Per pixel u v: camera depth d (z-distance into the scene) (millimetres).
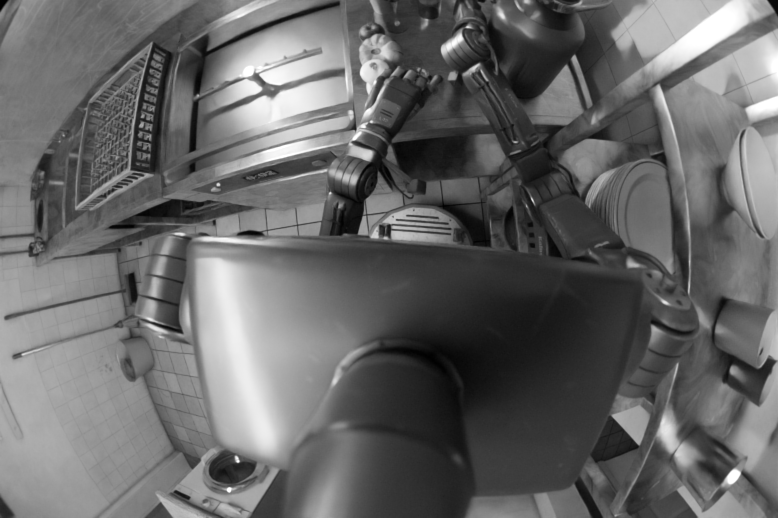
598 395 120
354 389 90
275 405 145
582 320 117
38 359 811
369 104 390
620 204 384
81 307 1330
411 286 126
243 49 670
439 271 124
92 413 1194
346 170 386
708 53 77
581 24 264
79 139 684
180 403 1839
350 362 133
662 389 235
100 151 641
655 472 229
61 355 1047
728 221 177
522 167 403
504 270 121
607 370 118
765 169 103
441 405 87
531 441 128
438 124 508
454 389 124
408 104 383
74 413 1012
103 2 56
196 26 534
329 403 88
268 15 600
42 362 843
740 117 137
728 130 153
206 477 1127
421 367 113
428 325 127
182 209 1247
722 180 171
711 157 172
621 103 260
